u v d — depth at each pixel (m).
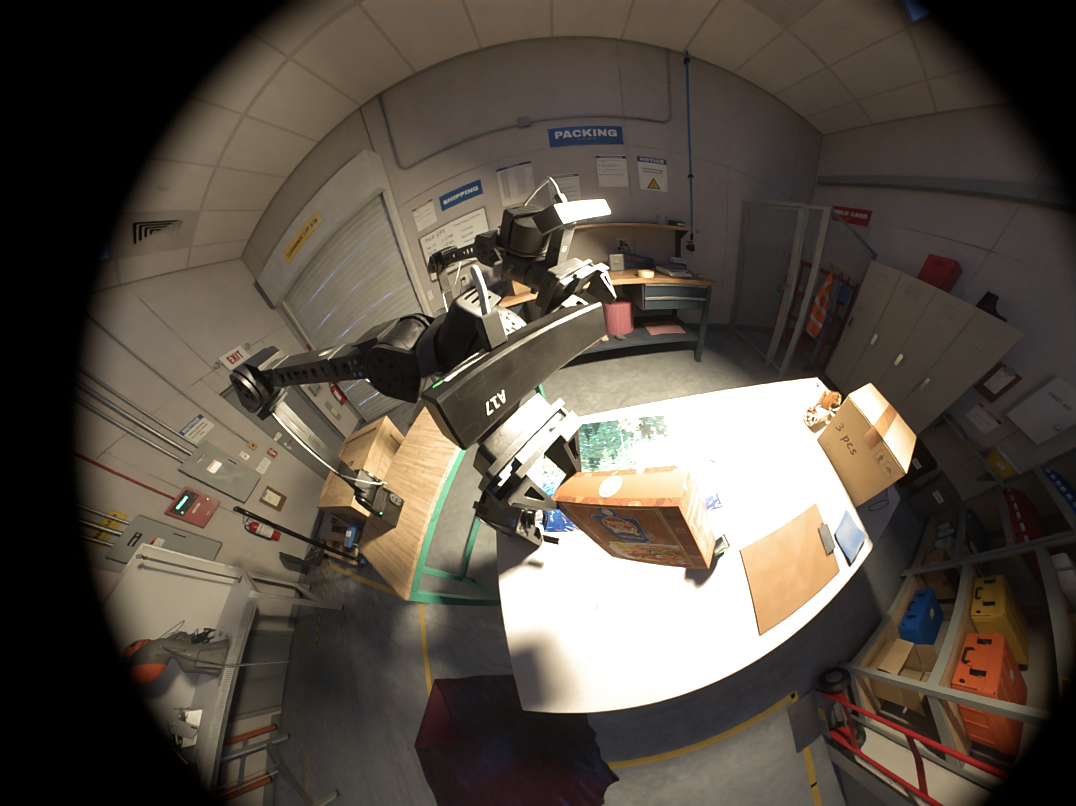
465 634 0.726
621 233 1.567
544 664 0.244
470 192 0.845
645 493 0.150
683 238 1.616
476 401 0.079
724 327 2.605
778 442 0.518
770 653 0.488
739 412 0.605
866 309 0.777
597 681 0.218
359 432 1.027
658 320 2.237
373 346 0.099
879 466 0.228
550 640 0.284
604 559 0.399
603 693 0.197
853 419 0.320
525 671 0.228
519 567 0.392
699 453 0.532
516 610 0.326
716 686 0.456
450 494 1.384
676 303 1.597
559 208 0.123
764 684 0.362
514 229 0.169
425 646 0.587
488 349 0.089
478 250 0.227
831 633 0.378
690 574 0.355
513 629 0.296
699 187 1.067
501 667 0.614
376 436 0.950
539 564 0.397
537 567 0.393
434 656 0.557
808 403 0.603
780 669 0.388
